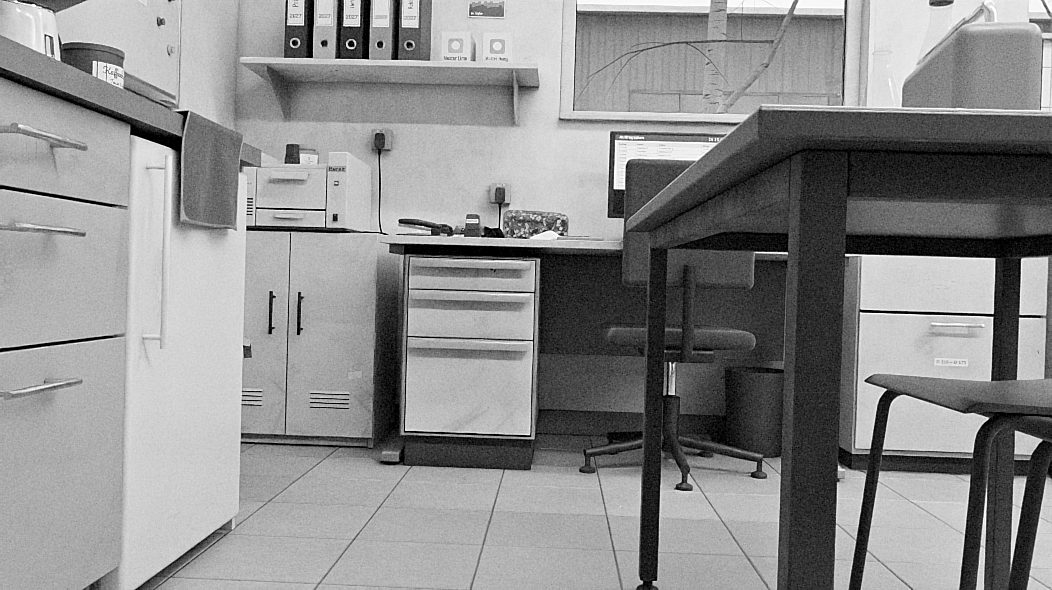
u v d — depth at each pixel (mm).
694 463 3044
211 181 1819
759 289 3394
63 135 1302
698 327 2965
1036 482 1129
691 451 3262
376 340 3140
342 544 2012
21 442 1222
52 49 1739
